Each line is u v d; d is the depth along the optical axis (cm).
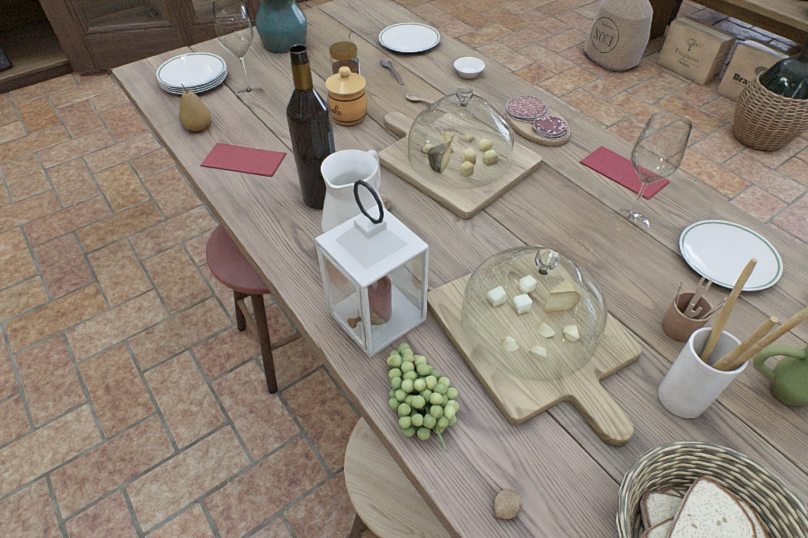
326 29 152.2
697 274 92.2
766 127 225.0
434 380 72.8
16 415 158.9
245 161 113.1
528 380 76.8
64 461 149.8
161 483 145.6
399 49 142.3
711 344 70.3
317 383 164.8
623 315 86.8
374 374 80.2
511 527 66.2
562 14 326.6
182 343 174.7
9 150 242.9
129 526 138.5
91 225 210.8
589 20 320.6
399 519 95.6
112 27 269.0
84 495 143.7
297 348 173.1
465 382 79.2
